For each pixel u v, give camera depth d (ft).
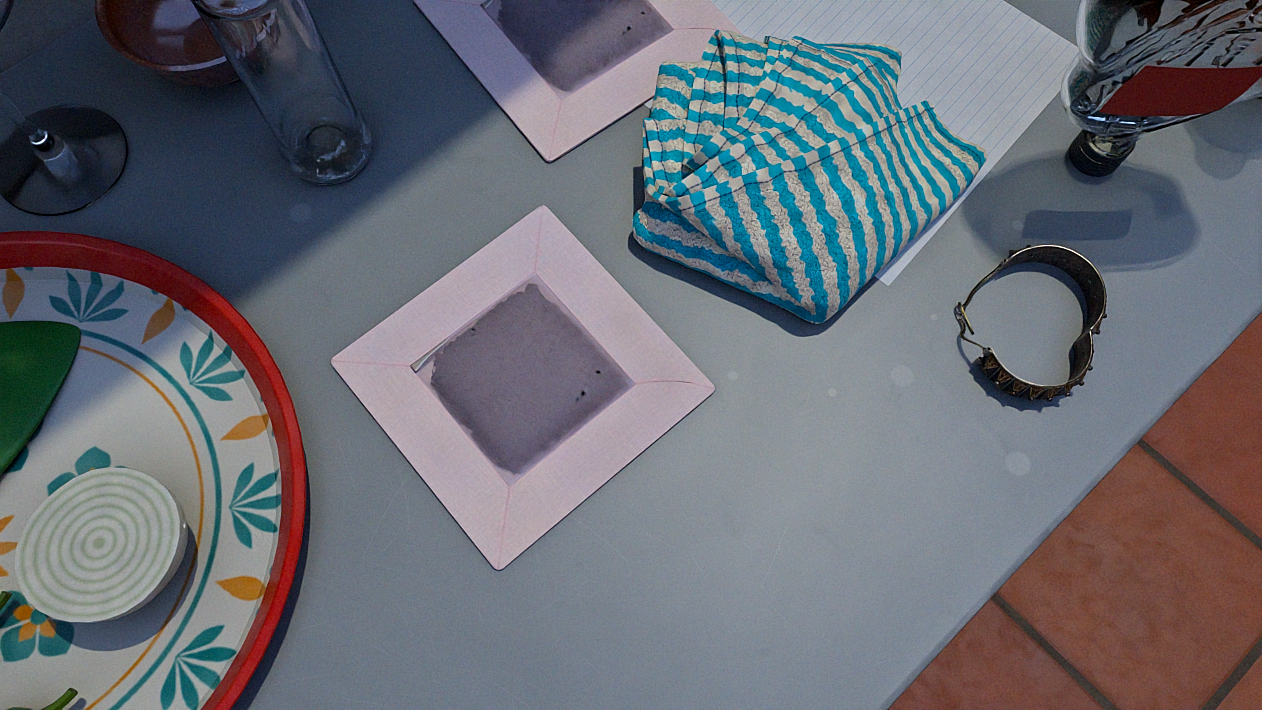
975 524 1.654
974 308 1.795
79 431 1.696
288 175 1.893
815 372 1.750
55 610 1.472
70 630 1.579
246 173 1.894
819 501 1.667
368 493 1.671
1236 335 1.781
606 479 1.671
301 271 1.820
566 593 1.612
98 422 1.702
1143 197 1.878
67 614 1.470
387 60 1.989
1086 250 1.838
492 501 1.657
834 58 1.830
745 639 1.586
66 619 1.468
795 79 1.779
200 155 1.908
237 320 1.707
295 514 1.586
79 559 1.499
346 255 1.832
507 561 1.622
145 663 1.561
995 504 1.666
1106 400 1.733
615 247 1.839
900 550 1.638
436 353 1.761
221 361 1.742
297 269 1.822
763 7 2.037
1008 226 1.856
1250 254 1.835
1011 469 1.688
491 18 2.023
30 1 2.098
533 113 1.933
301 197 1.876
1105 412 1.725
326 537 1.644
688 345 1.769
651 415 1.711
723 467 1.688
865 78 1.803
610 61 1.974
